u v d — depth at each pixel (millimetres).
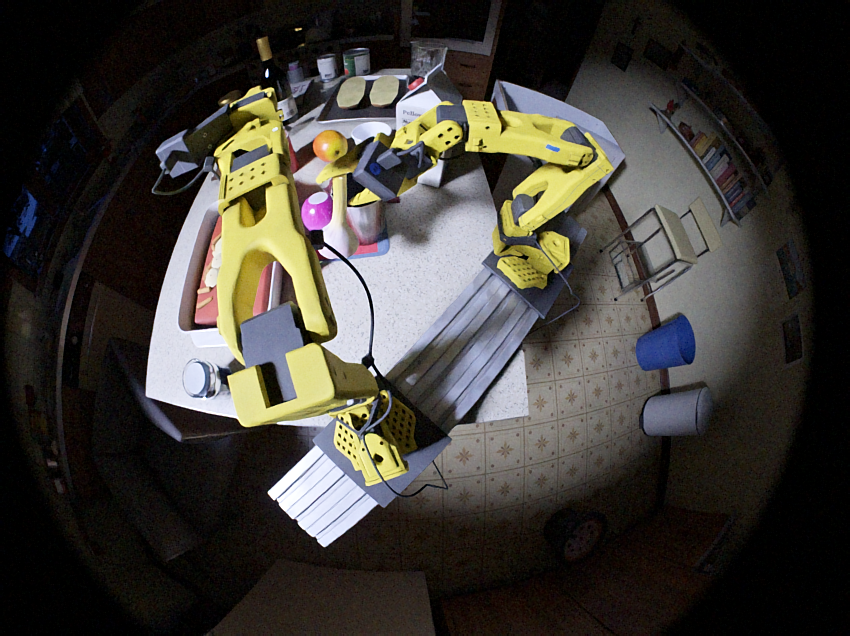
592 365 1311
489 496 1085
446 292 430
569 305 1428
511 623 475
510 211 307
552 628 343
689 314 1023
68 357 387
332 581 757
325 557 936
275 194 132
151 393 345
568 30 1928
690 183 805
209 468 682
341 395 106
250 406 91
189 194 1392
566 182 214
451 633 491
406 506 1067
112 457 447
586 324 1392
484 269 401
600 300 1450
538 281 372
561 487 1084
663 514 743
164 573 533
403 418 321
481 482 1112
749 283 443
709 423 643
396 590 727
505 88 1214
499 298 386
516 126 184
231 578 767
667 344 1022
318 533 273
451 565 943
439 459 1151
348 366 147
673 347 968
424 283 434
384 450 245
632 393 1250
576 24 2877
